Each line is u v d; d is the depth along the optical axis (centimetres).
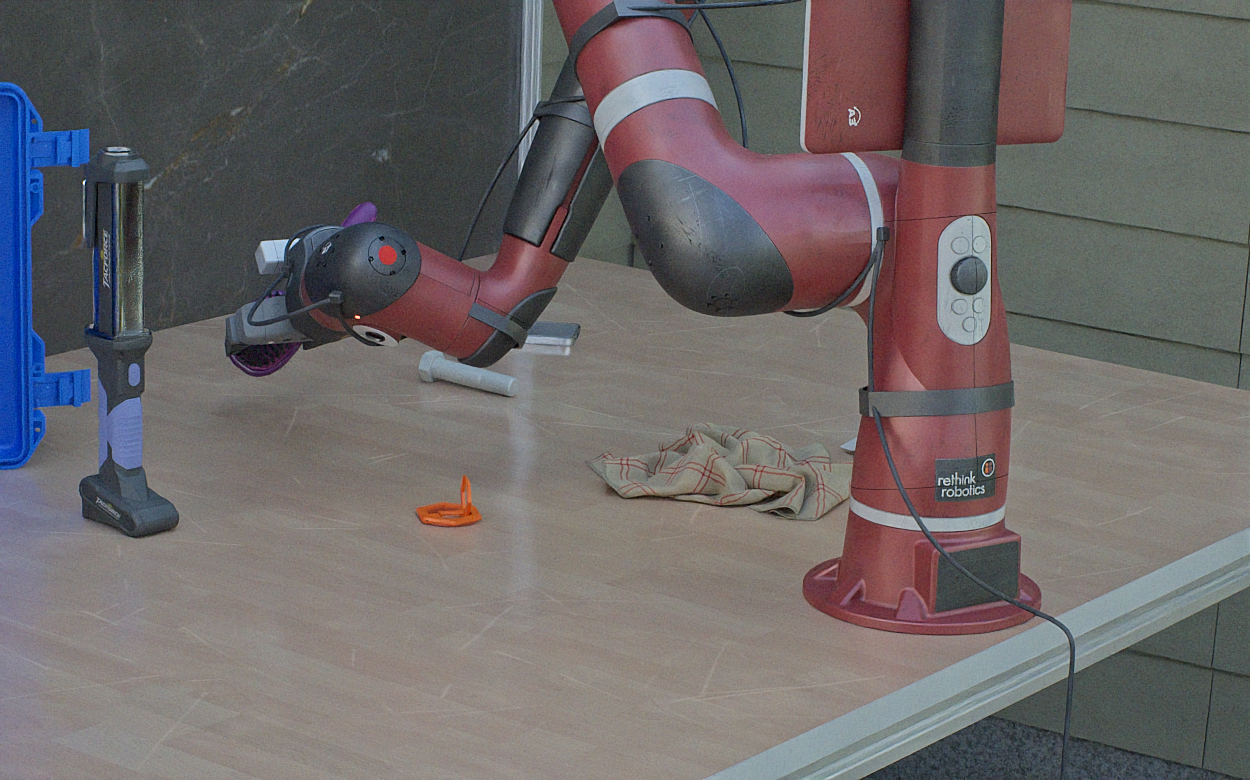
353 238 299.4
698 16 478.6
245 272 379.1
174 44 362.8
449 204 406.4
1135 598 291.1
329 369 354.7
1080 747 465.7
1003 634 274.6
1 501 302.5
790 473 308.7
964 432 273.9
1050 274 453.1
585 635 271.0
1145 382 361.0
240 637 267.5
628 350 367.5
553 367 358.8
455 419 336.3
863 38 268.9
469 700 254.8
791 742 248.9
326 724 248.5
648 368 359.8
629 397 347.2
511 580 284.7
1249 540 308.3
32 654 261.5
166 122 364.1
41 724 246.2
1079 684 463.6
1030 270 454.8
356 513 302.7
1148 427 342.2
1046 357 370.9
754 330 378.9
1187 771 456.2
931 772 481.5
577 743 246.4
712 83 479.8
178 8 362.2
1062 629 275.3
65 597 275.9
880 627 274.6
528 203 303.8
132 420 293.6
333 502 305.9
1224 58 431.3
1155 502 314.8
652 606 279.0
